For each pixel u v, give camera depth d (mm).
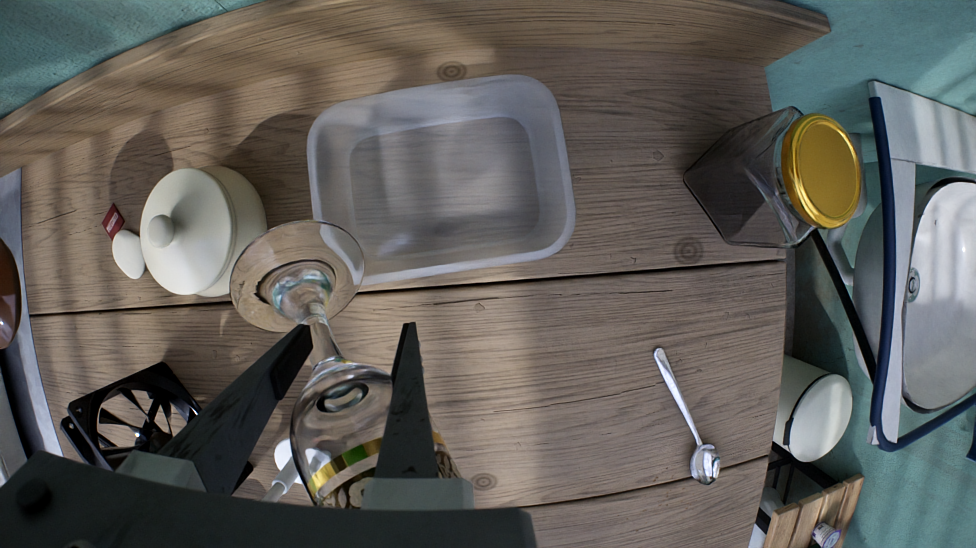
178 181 214
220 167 243
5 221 272
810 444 843
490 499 312
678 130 292
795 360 1023
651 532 322
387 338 299
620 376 307
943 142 301
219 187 219
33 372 289
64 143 261
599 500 316
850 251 919
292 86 280
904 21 174
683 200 297
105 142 275
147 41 192
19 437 279
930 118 297
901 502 640
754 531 1004
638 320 303
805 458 860
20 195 271
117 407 297
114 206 280
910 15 163
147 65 196
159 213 212
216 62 225
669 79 288
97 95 206
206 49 204
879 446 332
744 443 317
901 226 306
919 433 332
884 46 221
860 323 395
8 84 153
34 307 284
